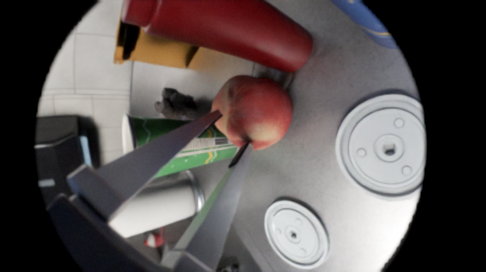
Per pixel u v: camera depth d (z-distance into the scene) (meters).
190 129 0.124
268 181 0.242
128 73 0.466
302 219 0.198
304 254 0.198
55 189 0.423
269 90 0.156
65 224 0.053
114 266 0.057
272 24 0.129
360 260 0.151
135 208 0.330
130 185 0.083
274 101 0.155
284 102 0.160
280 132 0.171
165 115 0.371
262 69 0.231
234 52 0.140
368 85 0.139
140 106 0.541
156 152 0.100
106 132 0.544
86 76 0.407
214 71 0.320
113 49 0.404
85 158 0.481
